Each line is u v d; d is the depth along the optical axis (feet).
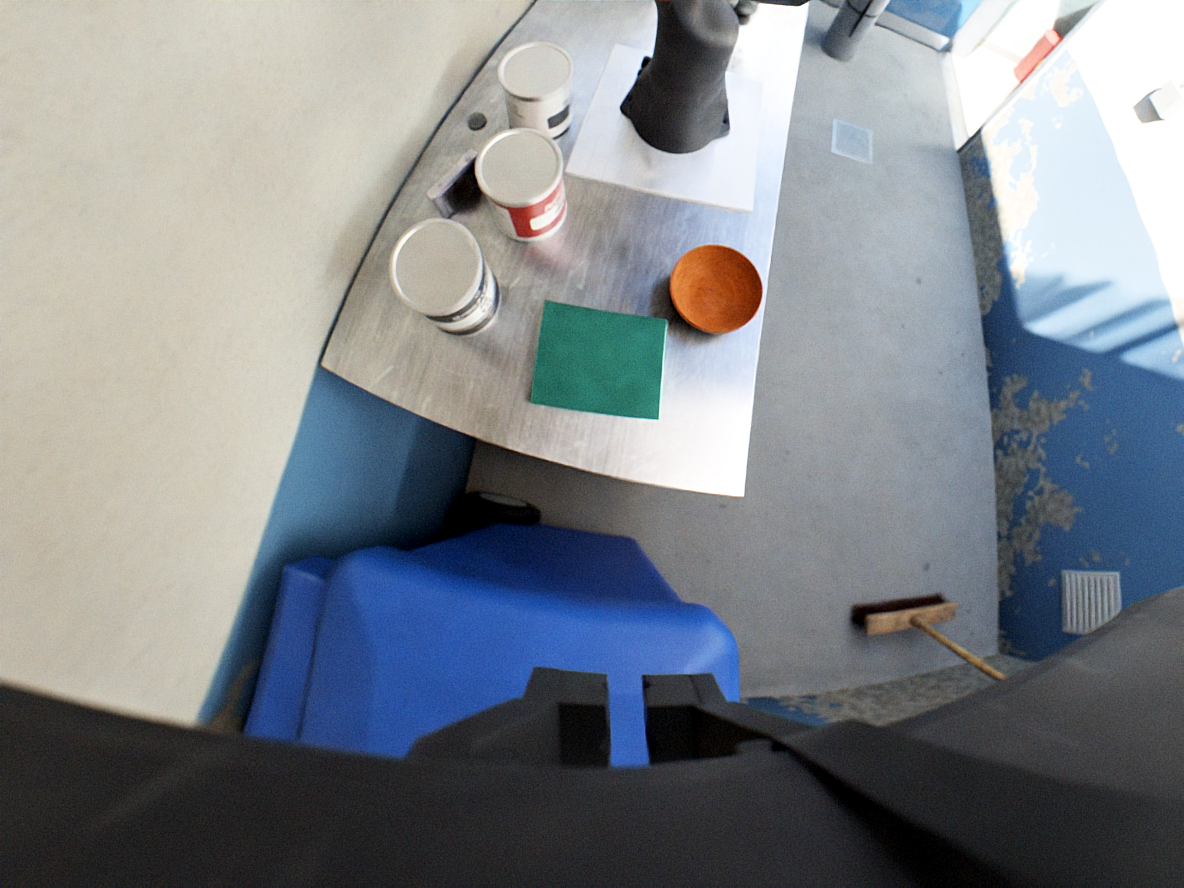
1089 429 3.652
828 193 6.171
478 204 1.655
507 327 1.437
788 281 5.130
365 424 1.198
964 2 8.766
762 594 2.866
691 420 1.553
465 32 1.806
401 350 1.152
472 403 1.197
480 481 2.502
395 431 1.464
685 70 1.879
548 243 1.722
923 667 2.673
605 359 1.471
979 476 4.412
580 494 2.868
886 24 9.319
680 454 1.449
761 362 4.406
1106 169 4.710
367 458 1.162
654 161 2.173
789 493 3.633
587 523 2.725
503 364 1.346
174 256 0.371
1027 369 4.771
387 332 1.155
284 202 0.789
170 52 0.334
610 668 0.752
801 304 5.016
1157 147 4.116
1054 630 2.607
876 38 9.034
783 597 2.904
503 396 1.275
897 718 1.819
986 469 4.499
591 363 1.439
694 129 2.200
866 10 7.089
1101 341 3.991
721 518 3.242
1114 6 5.194
